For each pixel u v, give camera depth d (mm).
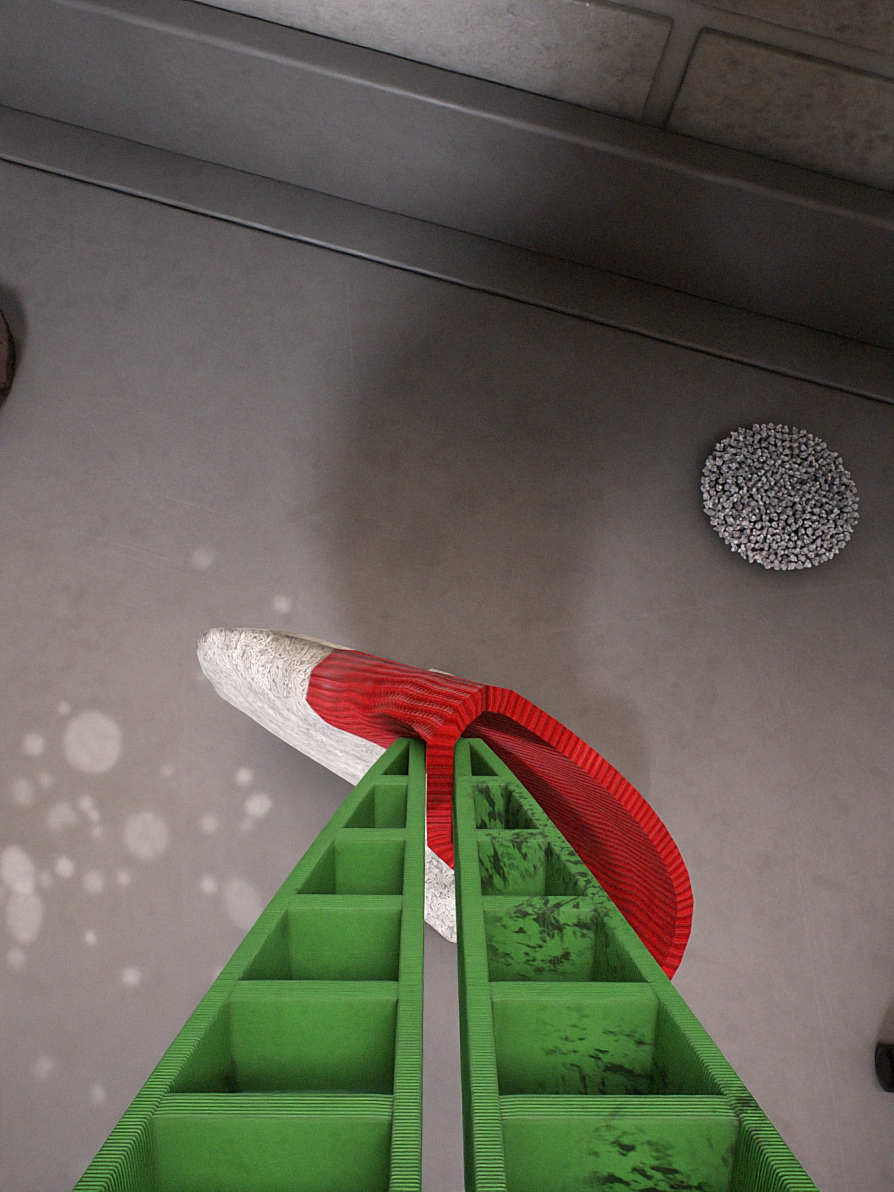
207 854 355
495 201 431
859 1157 338
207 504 400
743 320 452
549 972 123
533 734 167
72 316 425
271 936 115
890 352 452
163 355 422
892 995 357
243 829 359
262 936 114
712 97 380
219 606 386
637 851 196
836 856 372
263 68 398
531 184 417
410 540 402
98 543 391
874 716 392
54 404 410
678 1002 104
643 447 425
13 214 440
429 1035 341
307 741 243
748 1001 353
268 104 414
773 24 351
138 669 375
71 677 372
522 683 385
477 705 156
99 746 365
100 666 375
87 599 383
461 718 153
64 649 376
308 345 429
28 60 427
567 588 400
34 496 395
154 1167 90
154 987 339
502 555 403
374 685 169
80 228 440
